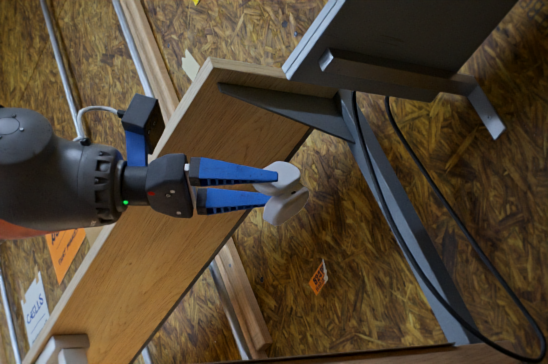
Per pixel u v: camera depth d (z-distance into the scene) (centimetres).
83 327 158.0
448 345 99.8
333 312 139.8
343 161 139.9
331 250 141.0
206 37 176.3
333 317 139.7
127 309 158.3
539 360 98.0
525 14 111.8
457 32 109.6
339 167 140.6
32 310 245.1
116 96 208.4
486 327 114.4
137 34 197.6
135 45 193.7
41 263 241.7
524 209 110.5
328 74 107.6
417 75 111.0
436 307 109.8
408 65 110.8
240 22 166.4
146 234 140.7
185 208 105.3
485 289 114.9
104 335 163.2
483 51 117.4
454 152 120.8
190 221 142.1
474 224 117.1
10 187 98.6
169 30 189.0
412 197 126.9
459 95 120.5
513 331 110.7
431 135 124.5
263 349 153.6
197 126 123.2
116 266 145.3
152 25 195.6
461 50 113.0
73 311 152.2
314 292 143.8
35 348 159.9
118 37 209.6
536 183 109.2
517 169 111.7
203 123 123.1
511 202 112.3
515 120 112.4
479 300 115.6
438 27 107.5
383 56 108.5
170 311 164.5
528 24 111.3
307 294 145.4
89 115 220.6
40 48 252.0
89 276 144.9
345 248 138.3
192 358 173.8
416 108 127.2
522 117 111.5
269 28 158.5
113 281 148.8
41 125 100.7
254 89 120.2
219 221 145.1
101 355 169.4
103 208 102.1
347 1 98.2
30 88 256.7
